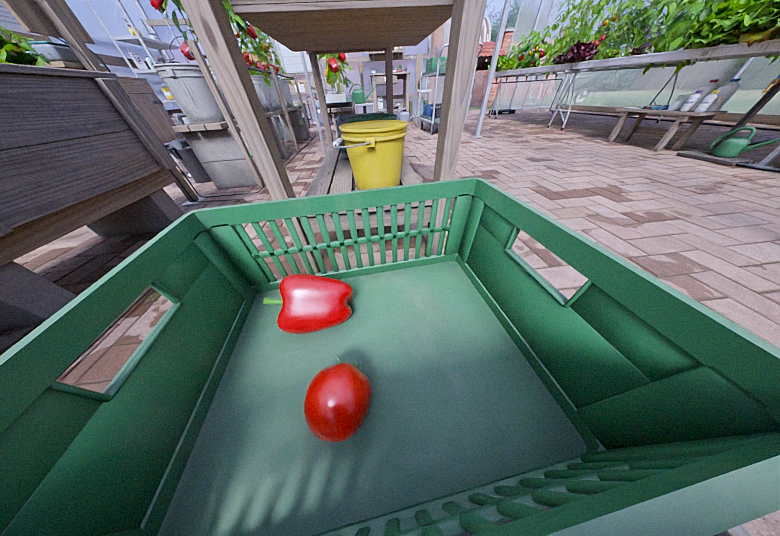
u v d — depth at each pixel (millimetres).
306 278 259
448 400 213
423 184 269
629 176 1409
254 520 158
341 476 174
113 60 2936
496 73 3908
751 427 97
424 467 176
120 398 147
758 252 764
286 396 223
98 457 132
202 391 214
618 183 1326
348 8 387
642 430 139
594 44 2360
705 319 105
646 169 1503
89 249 1014
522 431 191
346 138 569
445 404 211
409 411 207
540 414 200
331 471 177
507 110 4750
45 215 648
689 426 117
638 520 57
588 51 2395
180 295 207
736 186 1214
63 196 651
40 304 628
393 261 357
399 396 218
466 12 364
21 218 568
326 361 250
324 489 169
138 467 151
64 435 120
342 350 260
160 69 1141
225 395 227
